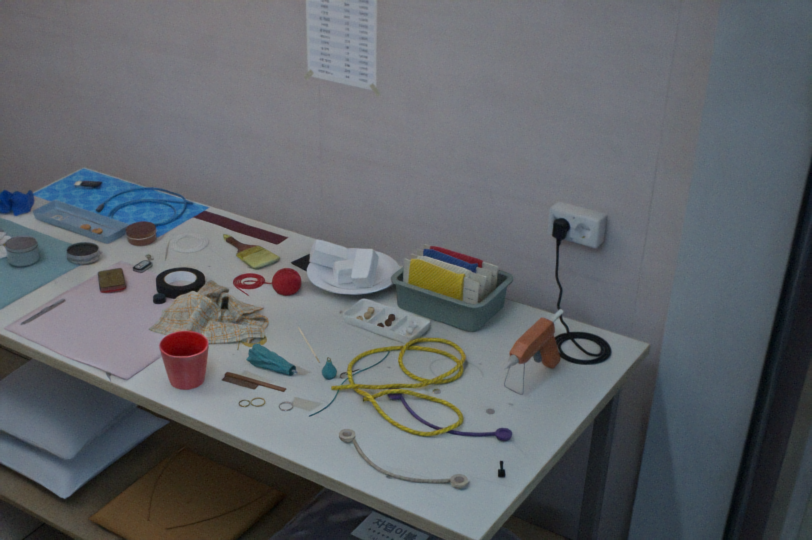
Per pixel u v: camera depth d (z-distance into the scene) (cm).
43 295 287.8
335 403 246.8
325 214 318.8
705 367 259.5
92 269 298.0
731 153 232.0
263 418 243.0
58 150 374.0
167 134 340.5
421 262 269.5
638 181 258.2
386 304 279.7
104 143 359.0
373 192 305.0
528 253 285.3
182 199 330.1
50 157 378.1
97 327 274.2
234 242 305.3
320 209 319.0
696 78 238.9
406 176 296.1
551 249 280.7
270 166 322.3
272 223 332.6
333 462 230.4
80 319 277.4
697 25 233.5
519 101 266.3
